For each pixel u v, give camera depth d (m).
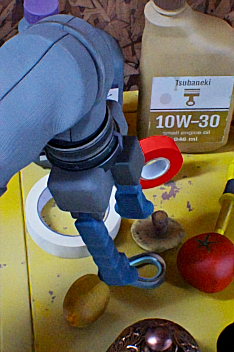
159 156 1.043
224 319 0.984
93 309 0.944
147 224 1.037
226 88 1.021
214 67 0.997
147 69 1.006
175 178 1.095
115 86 0.997
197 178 1.096
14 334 0.967
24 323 0.975
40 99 0.729
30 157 0.753
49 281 1.006
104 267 0.906
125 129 0.868
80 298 0.941
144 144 1.036
